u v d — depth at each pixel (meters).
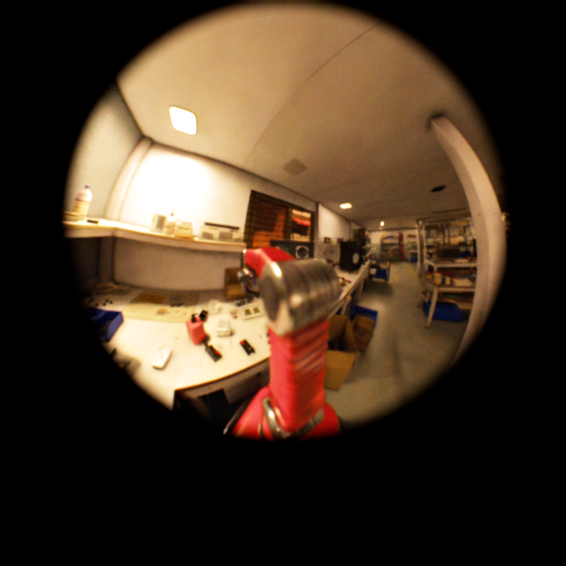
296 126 0.578
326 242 1.914
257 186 1.256
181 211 0.680
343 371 0.270
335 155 0.809
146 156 0.415
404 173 0.747
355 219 3.420
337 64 0.170
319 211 2.054
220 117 0.462
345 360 0.305
